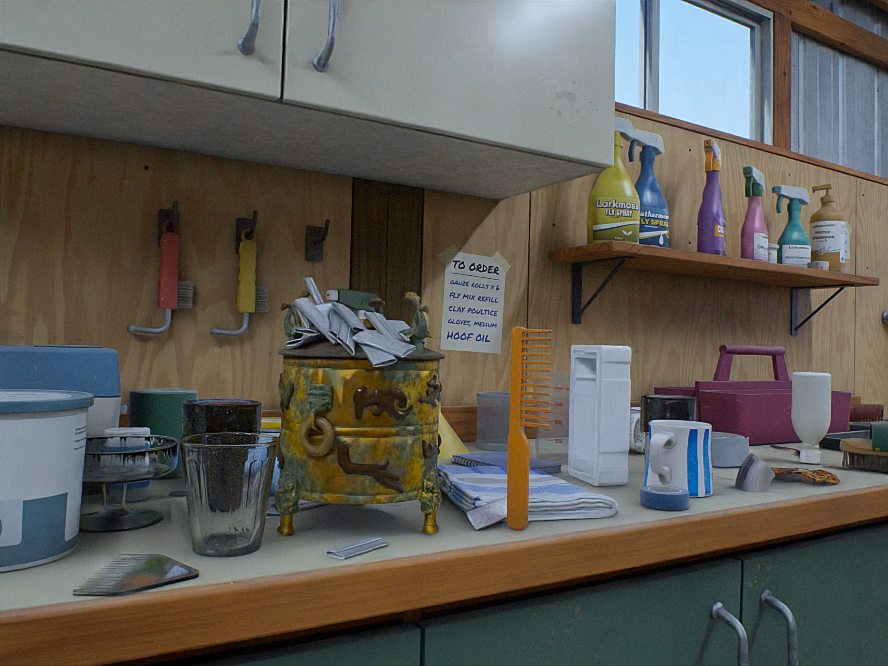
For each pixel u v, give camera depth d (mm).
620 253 1329
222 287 1124
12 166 975
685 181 1676
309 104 870
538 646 691
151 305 1069
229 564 564
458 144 1020
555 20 1066
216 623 504
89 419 789
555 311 1470
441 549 625
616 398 937
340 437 635
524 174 1186
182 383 1092
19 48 711
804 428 1157
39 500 539
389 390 640
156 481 886
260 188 1156
